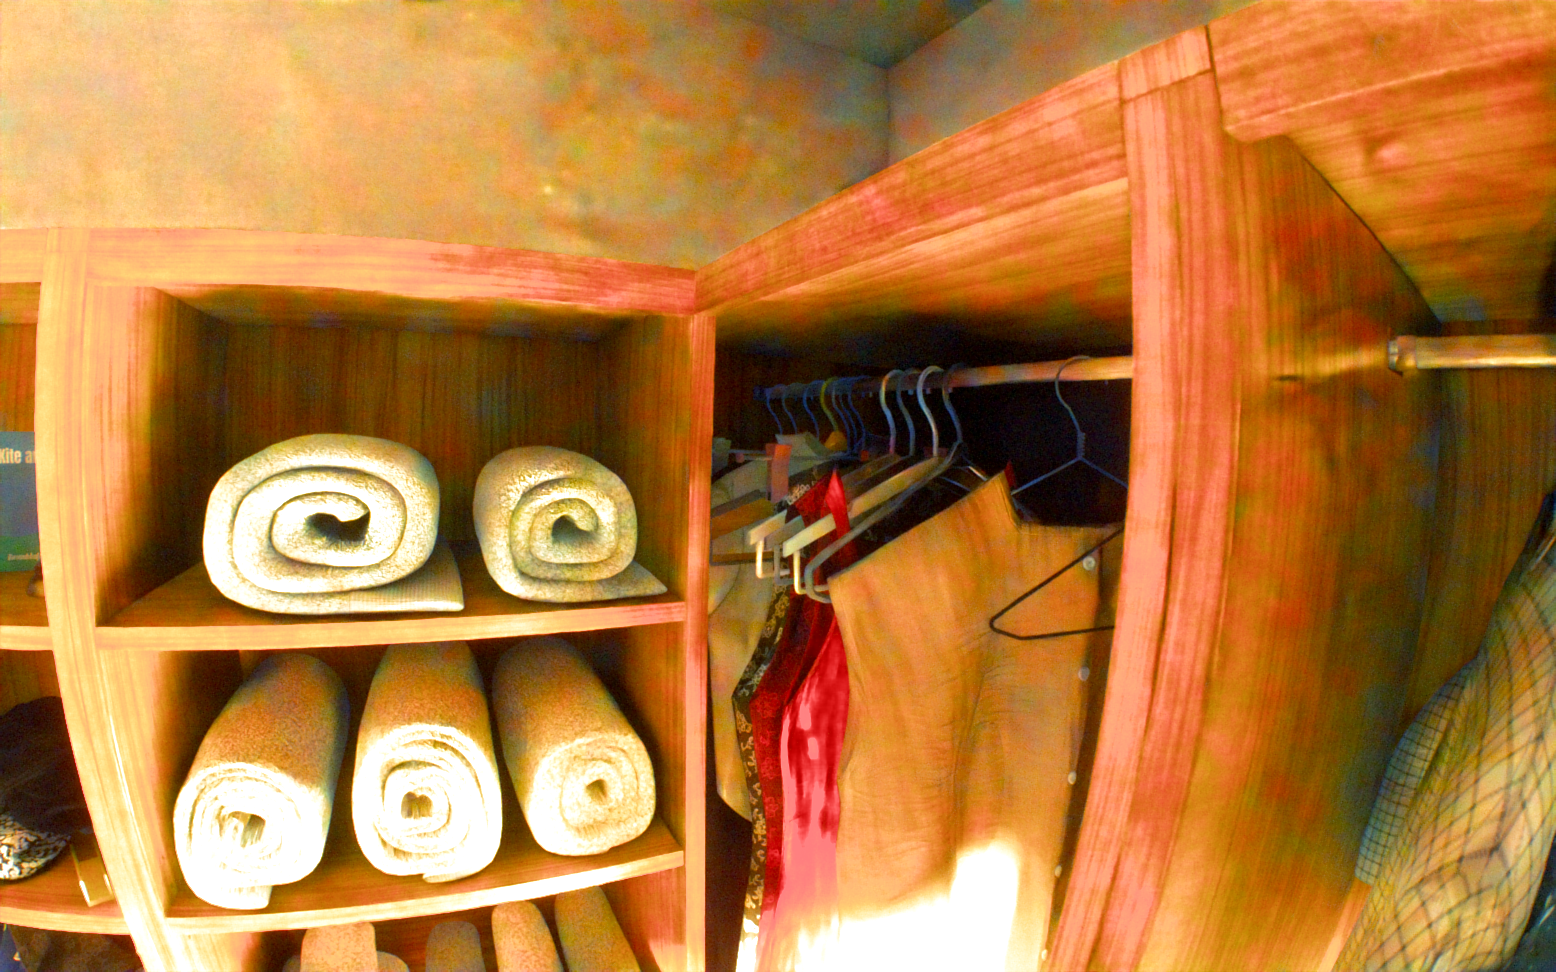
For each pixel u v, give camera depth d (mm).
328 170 734
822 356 1026
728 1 947
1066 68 784
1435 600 420
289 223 718
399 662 653
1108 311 557
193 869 406
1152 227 197
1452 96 139
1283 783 245
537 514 552
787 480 750
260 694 571
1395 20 115
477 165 827
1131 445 208
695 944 616
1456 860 129
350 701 782
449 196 814
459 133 811
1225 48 163
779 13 979
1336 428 236
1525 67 89
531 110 854
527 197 865
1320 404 222
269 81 680
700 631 597
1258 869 247
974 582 508
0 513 442
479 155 827
